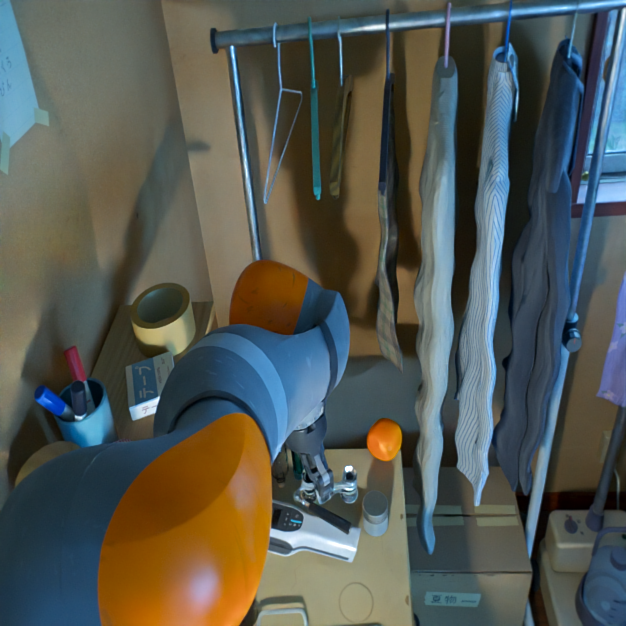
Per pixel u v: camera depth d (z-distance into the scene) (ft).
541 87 4.525
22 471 2.314
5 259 2.423
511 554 5.250
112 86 3.520
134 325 3.106
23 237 2.555
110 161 3.464
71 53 3.026
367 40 4.459
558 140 3.172
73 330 2.974
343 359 2.500
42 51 2.748
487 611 5.460
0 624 1.377
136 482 1.362
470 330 4.035
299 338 2.254
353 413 6.348
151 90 4.182
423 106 4.670
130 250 3.729
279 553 3.680
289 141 4.901
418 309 4.108
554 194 3.162
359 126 4.791
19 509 1.453
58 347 2.824
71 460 1.475
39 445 2.640
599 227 5.057
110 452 1.464
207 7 4.435
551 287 3.311
